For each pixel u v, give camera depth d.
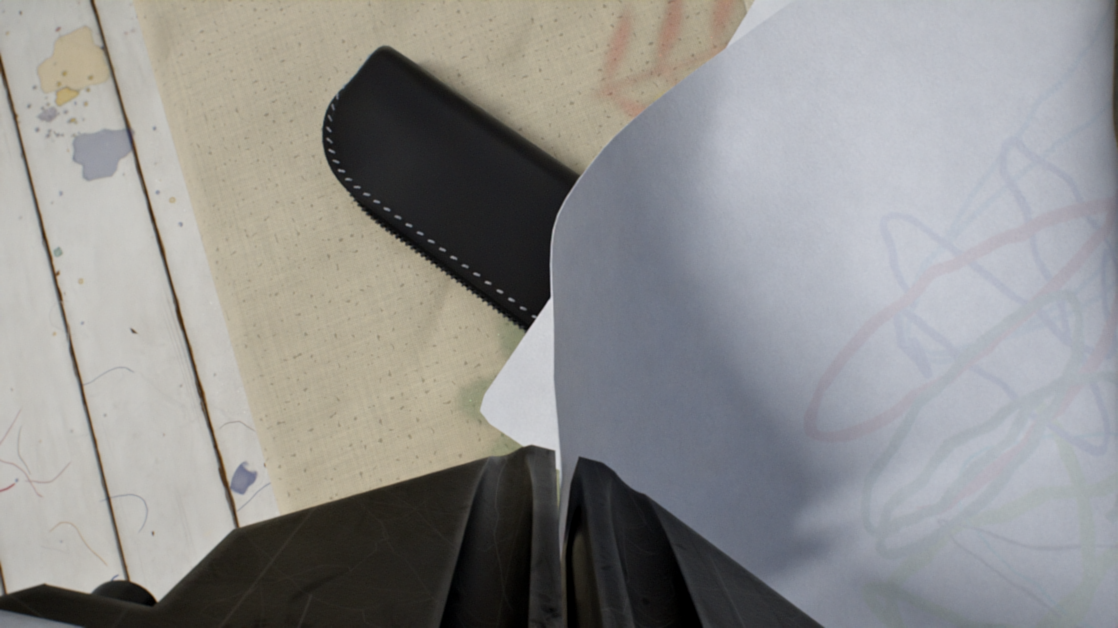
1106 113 0.145
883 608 0.148
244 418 1.100
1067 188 0.142
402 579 0.060
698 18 0.191
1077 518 0.140
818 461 0.150
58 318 1.155
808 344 0.147
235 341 0.191
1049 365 0.142
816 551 0.151
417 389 0.182
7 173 1.204
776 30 0.143
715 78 0.141
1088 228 0.143
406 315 0.186
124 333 1.140
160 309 1.141
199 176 0.198
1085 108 0.143
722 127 0.142
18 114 1.219
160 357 1.128
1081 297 0.143
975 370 0.144
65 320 1.157
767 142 0.144
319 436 0.183
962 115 0.143
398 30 0.198
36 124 1.213
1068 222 0.142
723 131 0.142
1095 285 0.144
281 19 0.202
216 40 0.203
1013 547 0.142
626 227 0.130
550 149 0.189
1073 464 0.141
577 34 0.193
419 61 0.196
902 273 0.145
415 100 0.178
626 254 0.131
